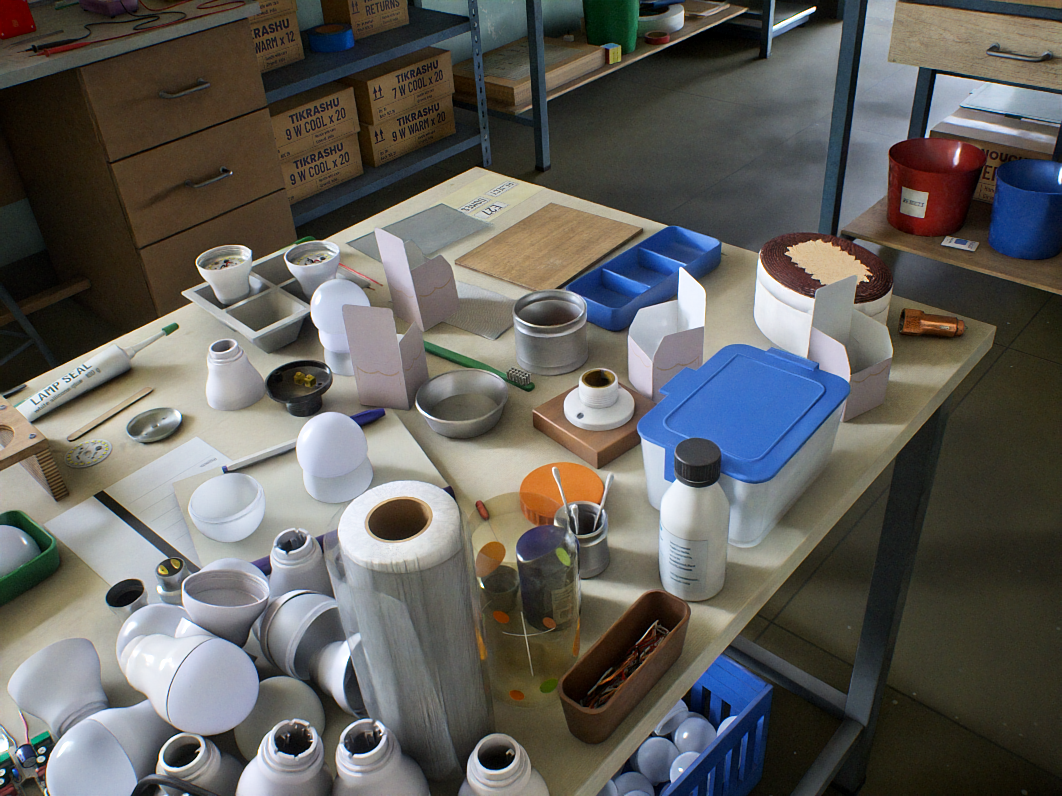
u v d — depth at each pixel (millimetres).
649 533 766
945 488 1899
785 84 3807
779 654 1602
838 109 2141
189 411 937
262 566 746
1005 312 2395
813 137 3360
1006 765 1418
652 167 3235
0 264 2629
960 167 2396
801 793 1224
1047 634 1603
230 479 783
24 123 2347
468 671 563
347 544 502
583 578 732
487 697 650
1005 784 1395
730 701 1366
